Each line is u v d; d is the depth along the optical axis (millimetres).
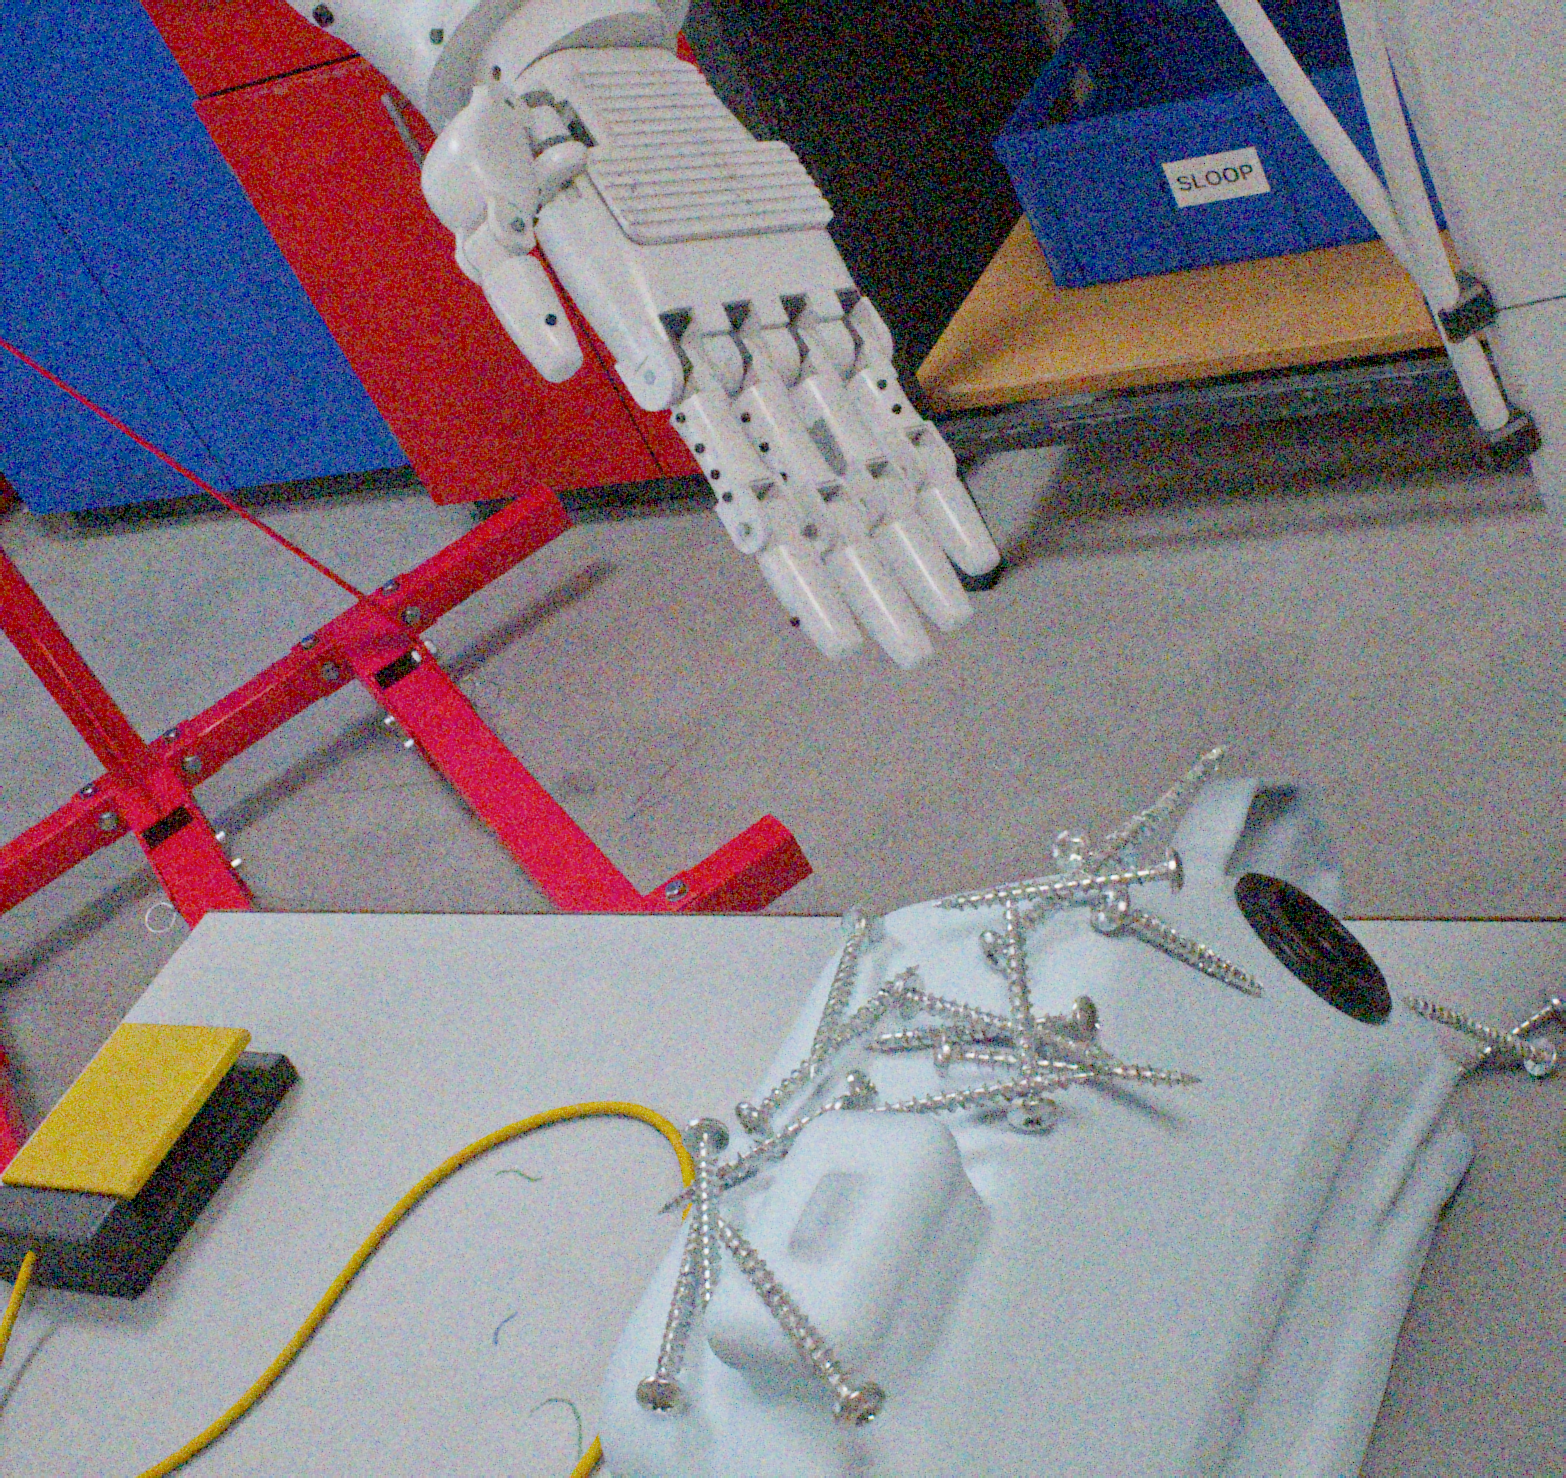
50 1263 857
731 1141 541
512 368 2852
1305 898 633
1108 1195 511
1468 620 2151
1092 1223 506
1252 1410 562
